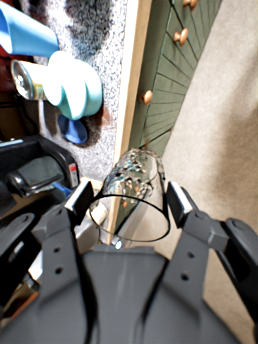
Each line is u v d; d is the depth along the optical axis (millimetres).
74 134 391
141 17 189
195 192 1210
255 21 610
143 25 200
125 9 183
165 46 342
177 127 1032
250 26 624
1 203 333
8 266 57
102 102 283
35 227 73
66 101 238
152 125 535
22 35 221
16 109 552
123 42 205
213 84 794
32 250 74
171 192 102
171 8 294
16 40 220
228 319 1860
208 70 778
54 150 441
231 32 664
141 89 336
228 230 64
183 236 55
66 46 268
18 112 563
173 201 97
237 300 1568
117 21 196
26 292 1240
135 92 264
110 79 247
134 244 2474
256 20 607
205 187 1132
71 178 480
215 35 699
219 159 967
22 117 569
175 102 688
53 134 479
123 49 211
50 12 253
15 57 312
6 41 244
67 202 86
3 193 337
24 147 448
